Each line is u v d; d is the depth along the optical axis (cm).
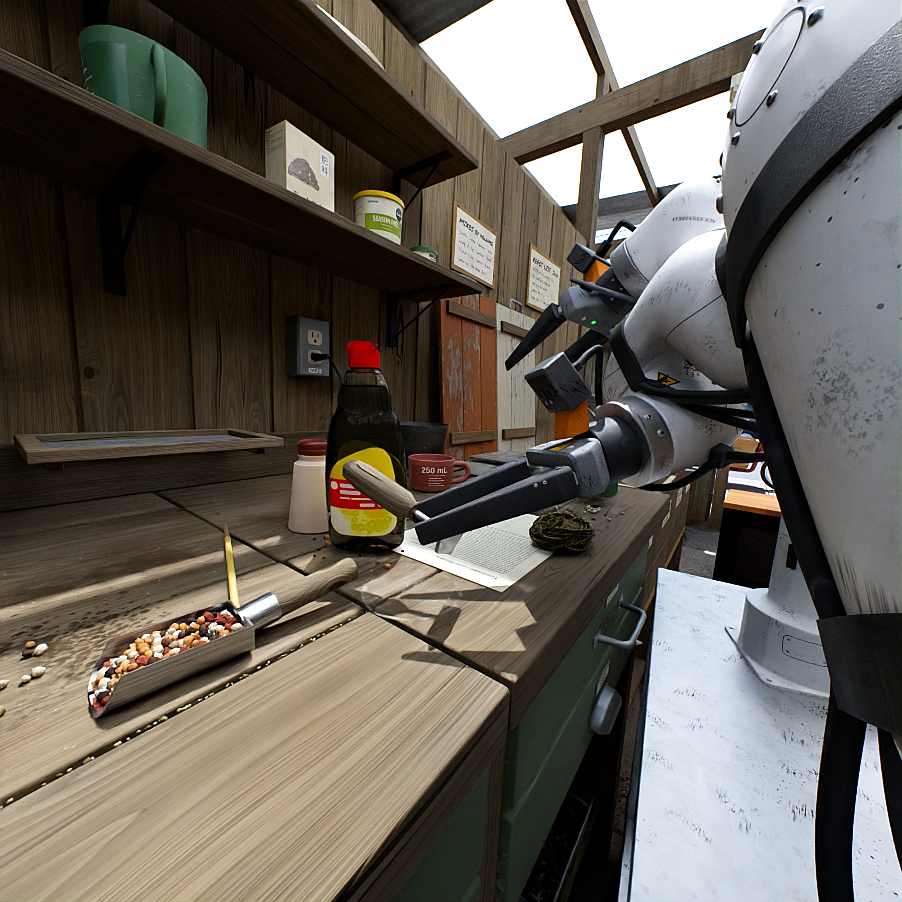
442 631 27.9
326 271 83.4
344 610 30.0
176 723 19.4
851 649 7.8
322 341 80.3
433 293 97.2
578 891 81.8
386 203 75.0
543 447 34.0
